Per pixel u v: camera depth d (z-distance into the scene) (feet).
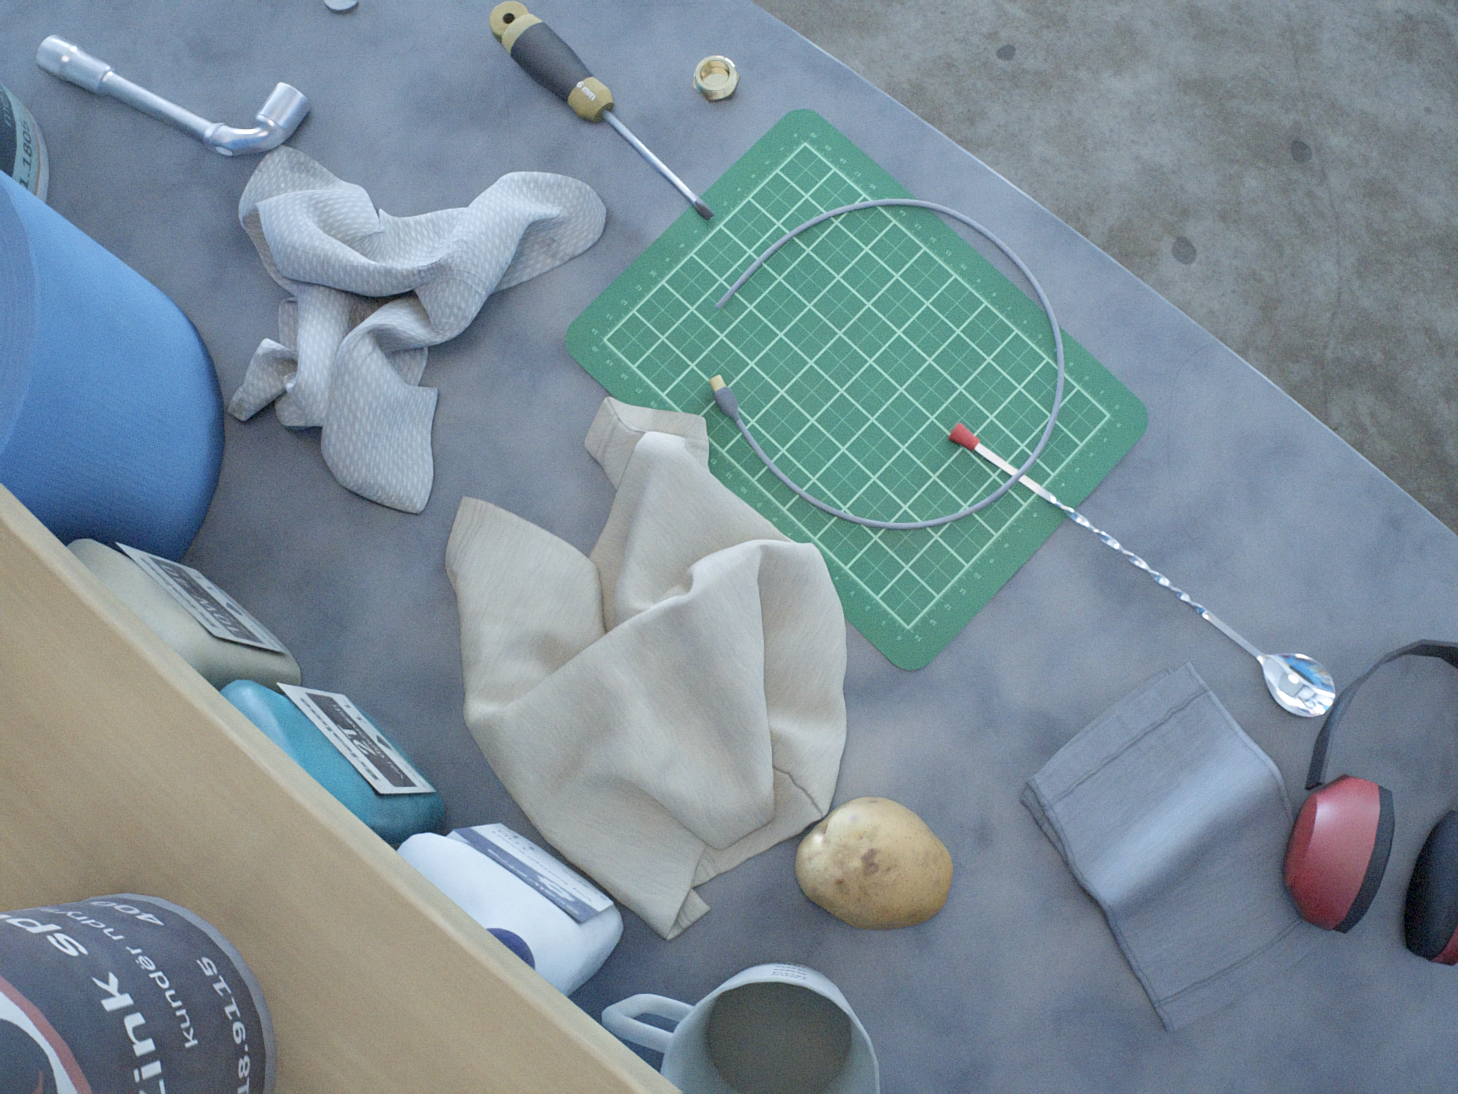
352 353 3.020
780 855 3.000
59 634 1.066
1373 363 5.929
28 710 1.060
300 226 3.088
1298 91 6.122
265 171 3.264
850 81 3.225
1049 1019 2.912
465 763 3.073
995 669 3.022
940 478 3.076
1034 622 3.029
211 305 3.261
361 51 3.325
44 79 3.387
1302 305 5.987
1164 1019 2.871
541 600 3.050
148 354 2.831
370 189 3.271
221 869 1.032
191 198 3.304
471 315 3.091
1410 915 2.798
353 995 1.013
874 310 3.137
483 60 3.297
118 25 3.391
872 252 3.155
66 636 1.065
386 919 1.019
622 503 3.096
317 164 3.287
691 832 3.004
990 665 3.023
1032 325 3.107
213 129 3.228
